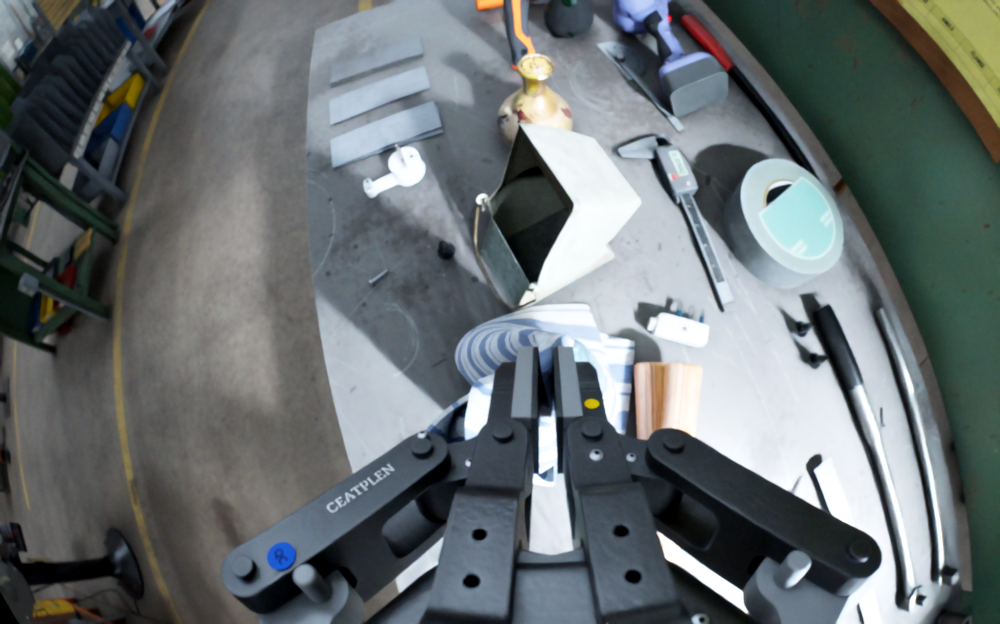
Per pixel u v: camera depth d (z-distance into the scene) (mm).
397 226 406
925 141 315
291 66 1674
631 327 387
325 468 1040
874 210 425
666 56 469
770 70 519
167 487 861
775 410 365
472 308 381
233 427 1029
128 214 1265
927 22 234
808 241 384
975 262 286
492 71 500
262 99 1579
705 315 397
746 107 518
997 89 189
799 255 376
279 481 992
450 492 75
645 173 455
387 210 412
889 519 317
